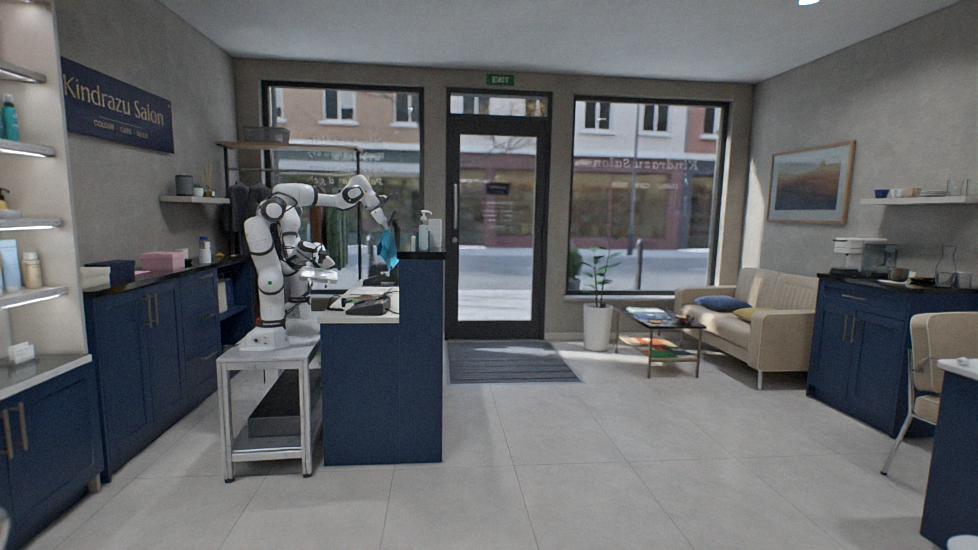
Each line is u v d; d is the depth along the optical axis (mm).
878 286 3015
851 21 3333
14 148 1820
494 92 4702
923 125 3218
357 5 3238
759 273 4584
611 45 3902
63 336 2116
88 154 2592
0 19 1929
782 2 3062
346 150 4280
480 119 4727
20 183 2017
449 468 2504
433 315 2444
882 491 2374
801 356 3694
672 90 4861
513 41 3857
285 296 4276
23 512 1795
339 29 3677
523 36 3743
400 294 2413
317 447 2696
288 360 2295
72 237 2065
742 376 4052
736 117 4965
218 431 2864
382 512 2128
